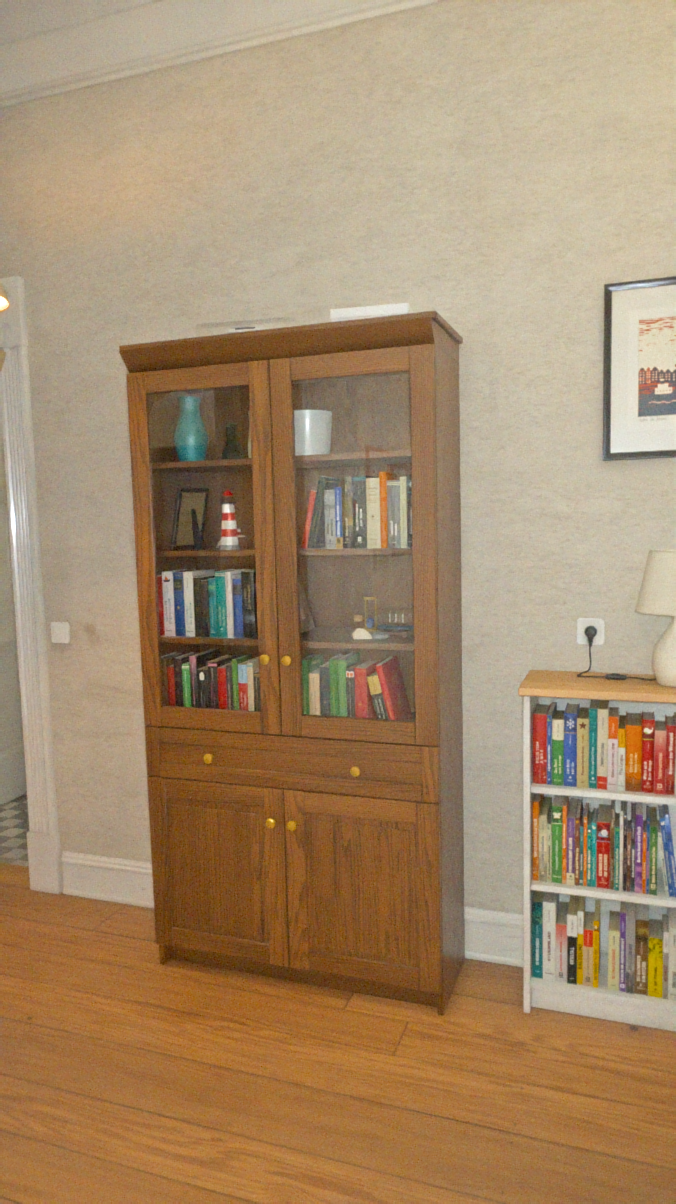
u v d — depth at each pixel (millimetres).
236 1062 2214
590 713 2289
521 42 2362
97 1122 2005
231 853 2554
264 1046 2278
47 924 3004
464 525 2570
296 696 2418
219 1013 2435
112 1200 1773
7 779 4314
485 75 2405
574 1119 1975
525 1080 2115
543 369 2440
